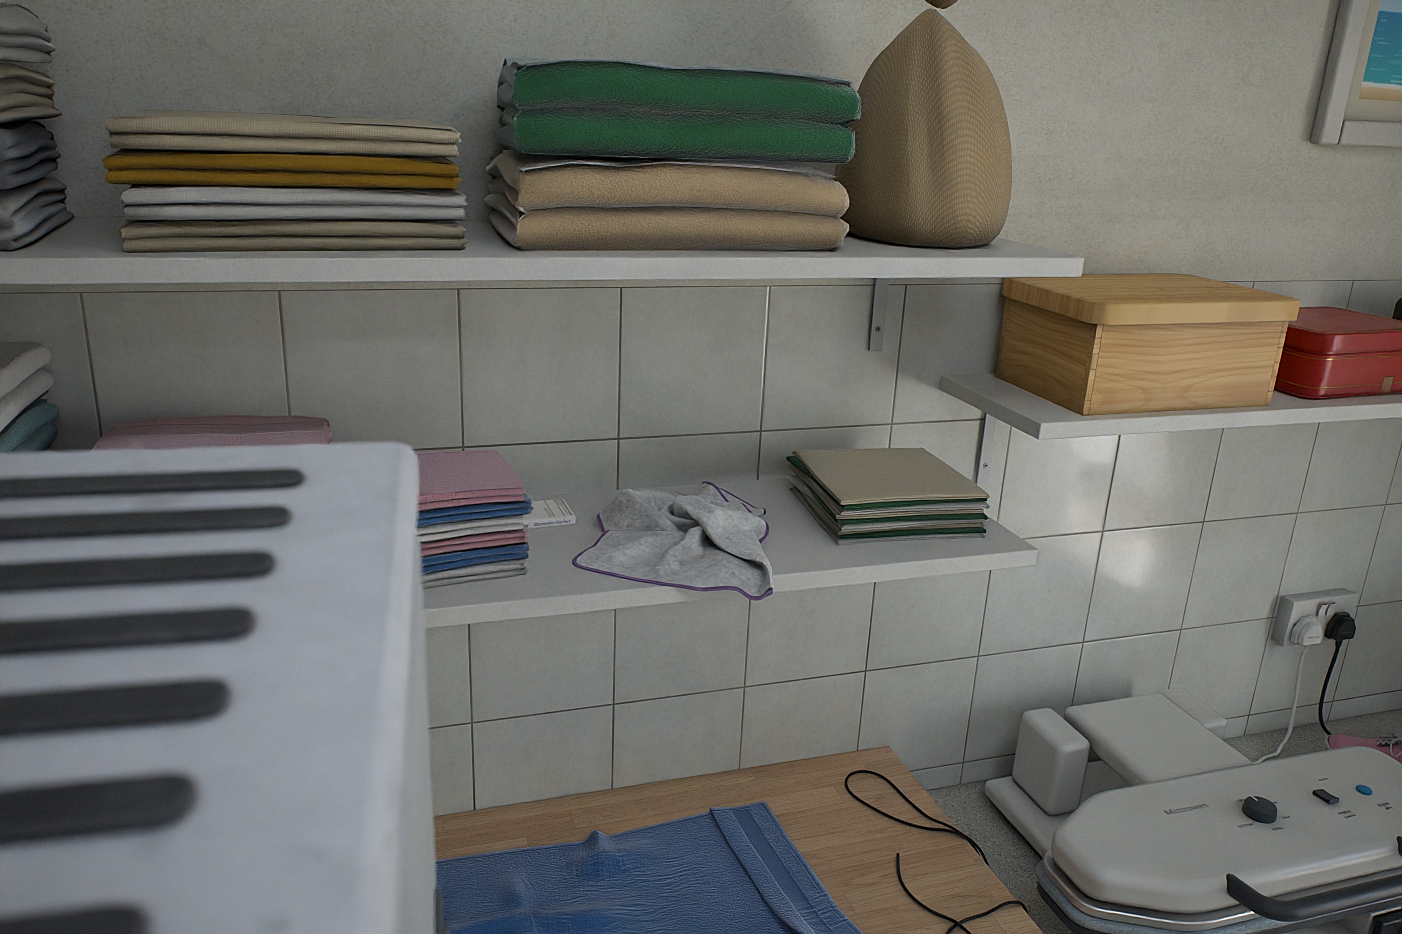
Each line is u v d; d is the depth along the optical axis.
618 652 1.492
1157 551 1.744
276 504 0.268
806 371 1.441
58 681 0.186
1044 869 1.385
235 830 0.151
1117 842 1.356
